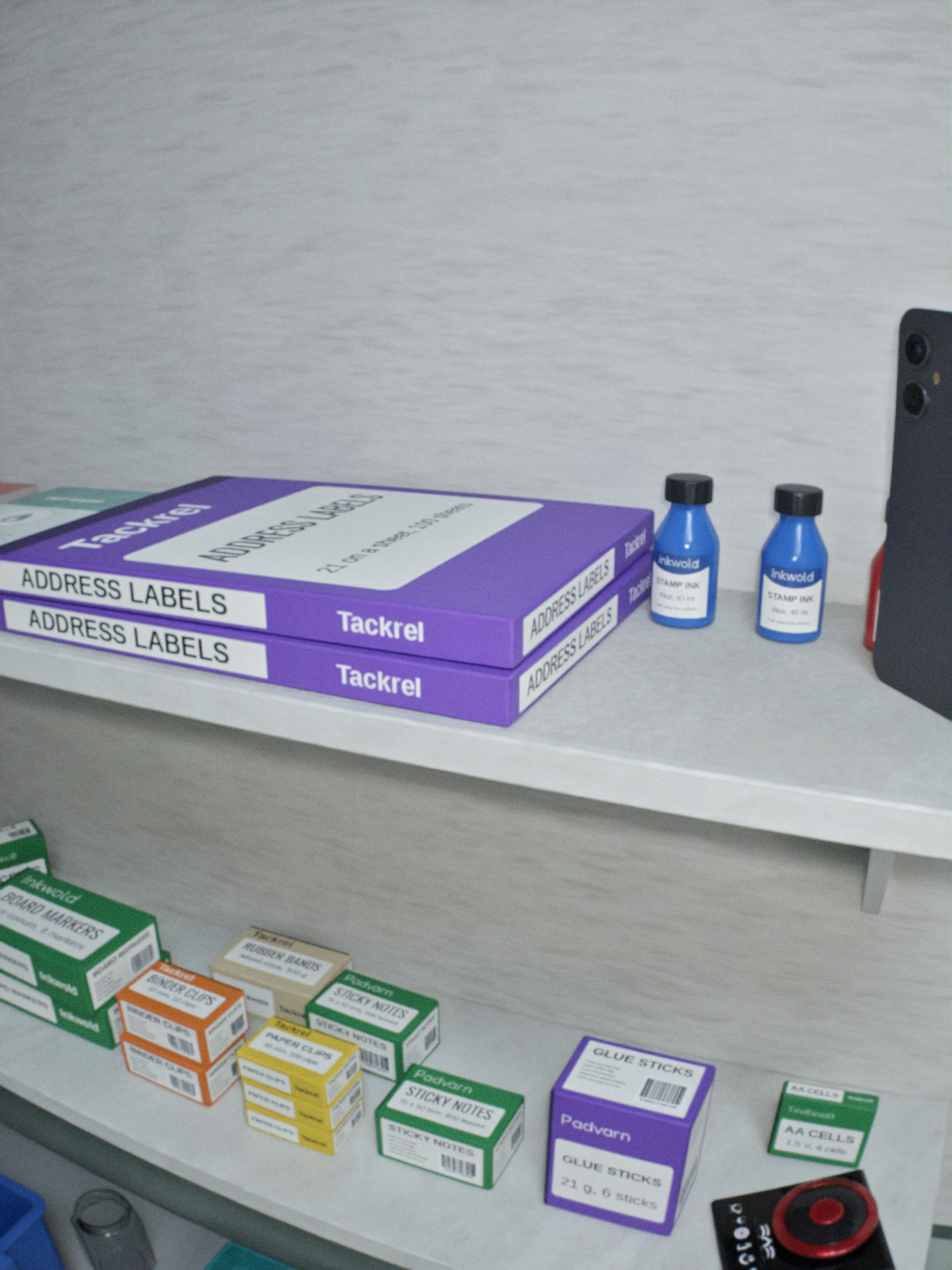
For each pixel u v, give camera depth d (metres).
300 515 0.589
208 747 0.816
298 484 0.674
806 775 0.381
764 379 0.561
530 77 0.558
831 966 0.650
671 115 0.533
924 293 0.509
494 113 0.574
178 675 0.483
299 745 0.776
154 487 0.761
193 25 0.631
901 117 0.481
